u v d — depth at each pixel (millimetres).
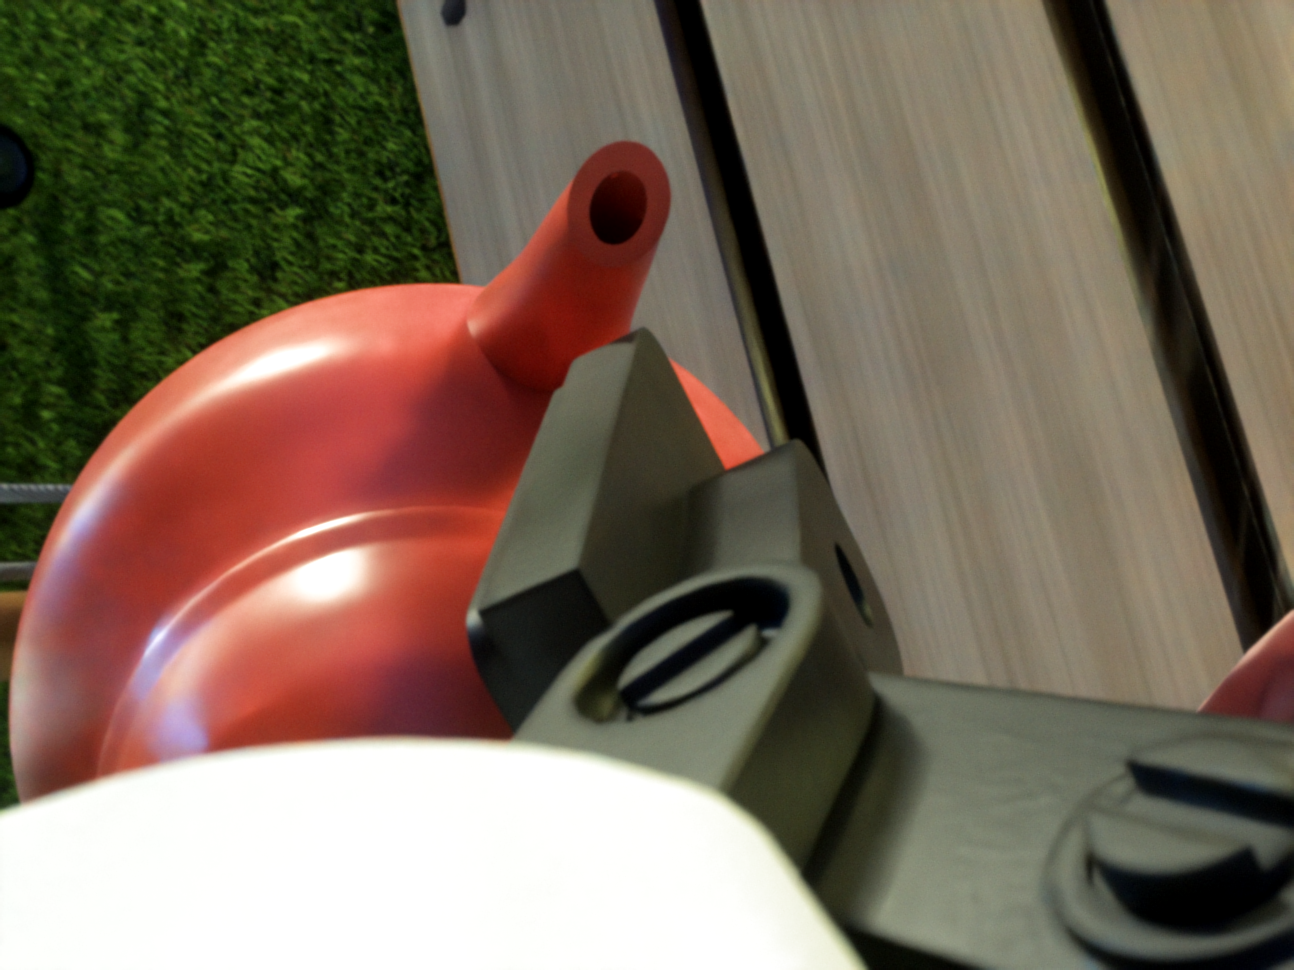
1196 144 286
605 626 66
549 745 57
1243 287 281
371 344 115
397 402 111
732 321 342
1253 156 280
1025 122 305
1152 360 290
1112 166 298
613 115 361
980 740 54
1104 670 294
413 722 93
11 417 1747
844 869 51
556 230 100
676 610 64
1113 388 294
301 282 1489
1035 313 303
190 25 1586
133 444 116
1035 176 303
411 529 104
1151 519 290
